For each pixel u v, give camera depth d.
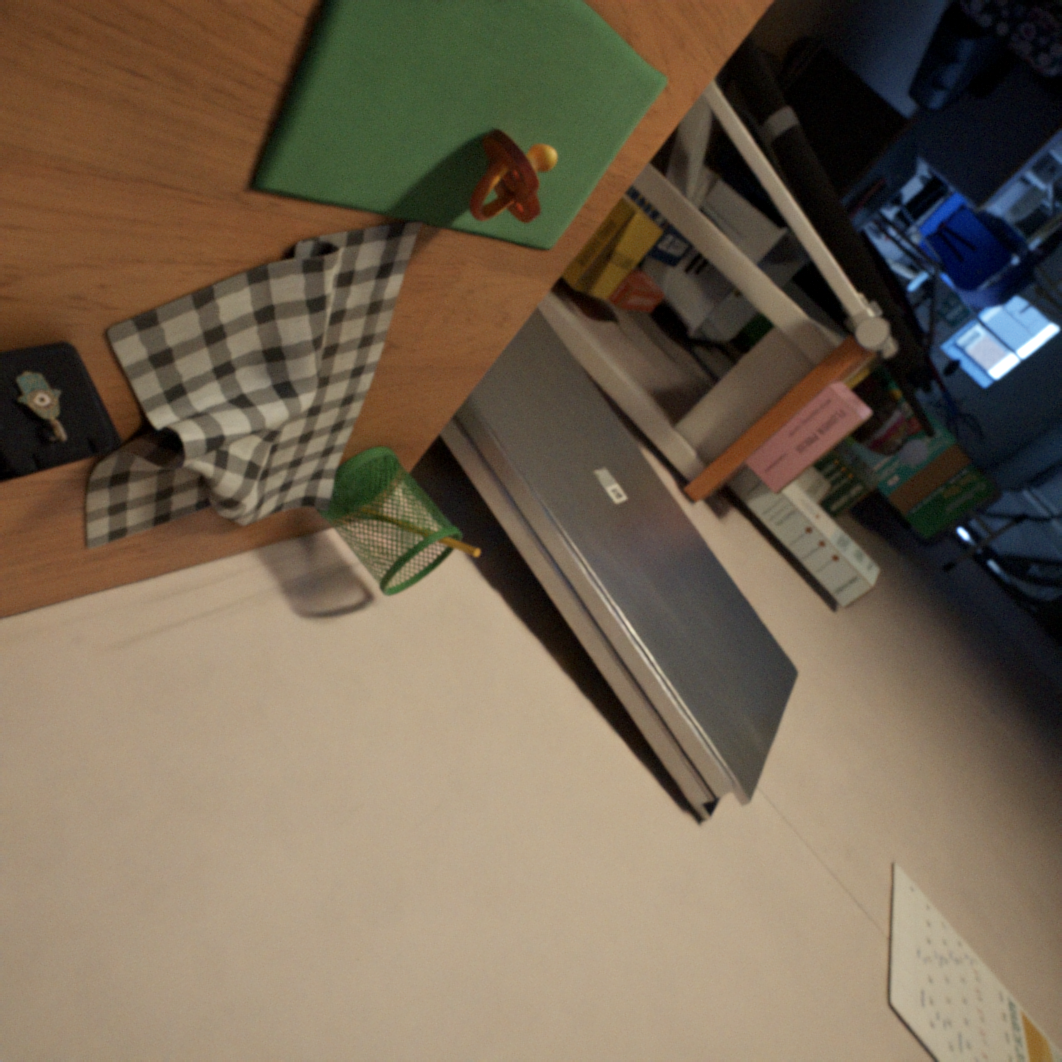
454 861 0.505
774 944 0.667
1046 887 1.220
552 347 1.015
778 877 0.742
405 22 0.276
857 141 2.055
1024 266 4.227
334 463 0.541
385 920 0.445
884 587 1.965
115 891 0.365
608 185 0.492
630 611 0.734
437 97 0.319
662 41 0.403
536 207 0.374
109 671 0.438
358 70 0.279
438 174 0.361
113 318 0.298
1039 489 5.860
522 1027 0.456
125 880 0.371
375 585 0.645
